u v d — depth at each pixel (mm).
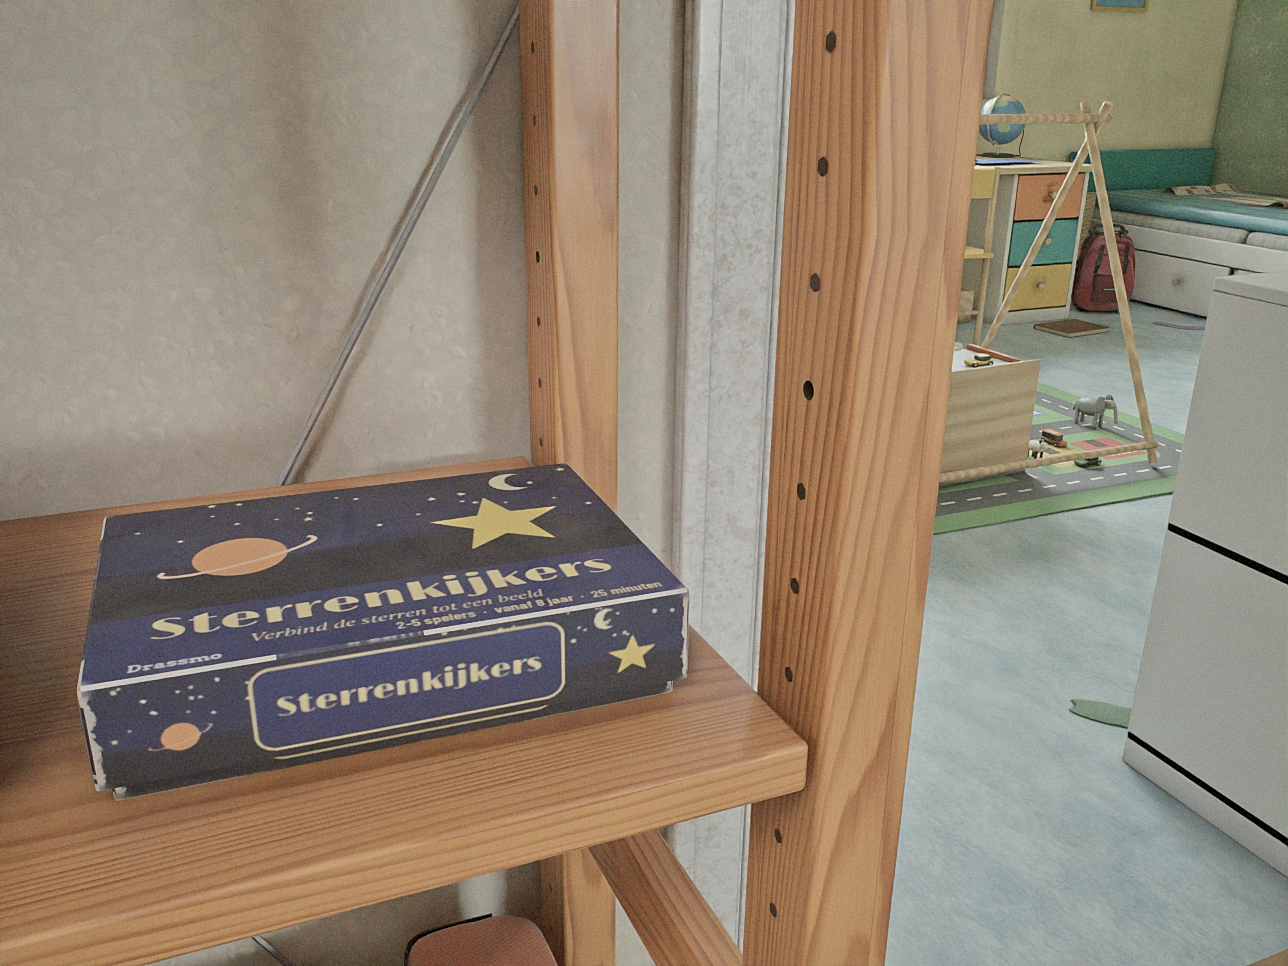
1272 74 5282
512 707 353
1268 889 1446
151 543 391
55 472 530
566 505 428
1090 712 1831
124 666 312
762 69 591
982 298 4098
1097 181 2983
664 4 571
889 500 328
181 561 377
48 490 532
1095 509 2682
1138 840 1535
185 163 509
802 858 373
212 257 526
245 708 320
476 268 578
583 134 516
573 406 560
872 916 387
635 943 781
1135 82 5316
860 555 331
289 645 324
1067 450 3073
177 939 285
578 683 359
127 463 542
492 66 537
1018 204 4411
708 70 574
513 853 319
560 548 391
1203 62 5438
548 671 353
